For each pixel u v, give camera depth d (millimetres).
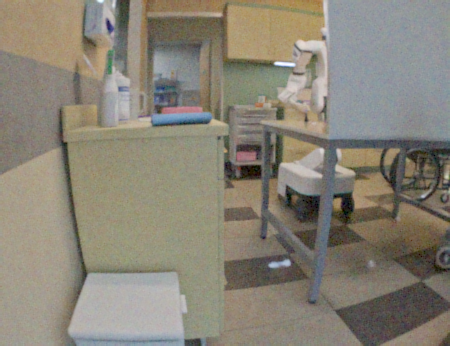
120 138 777
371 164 3905
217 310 956
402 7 1052
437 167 2407
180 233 872
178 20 4890
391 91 1120
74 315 604
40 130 598
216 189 864
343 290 1368
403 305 1158
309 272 1572
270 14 3471
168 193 840
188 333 959
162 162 819
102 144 777
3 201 419
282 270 1611
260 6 3428
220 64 3877
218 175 864
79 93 912
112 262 852
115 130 769
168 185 836
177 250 882
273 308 1275
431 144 1251
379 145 1177
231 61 3827
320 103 2193
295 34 3584
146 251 865
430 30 1107
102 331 567
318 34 3636
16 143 476
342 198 2399
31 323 439
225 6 3503
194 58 8513
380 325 1056
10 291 392
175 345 602
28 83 516
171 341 600
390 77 1106
